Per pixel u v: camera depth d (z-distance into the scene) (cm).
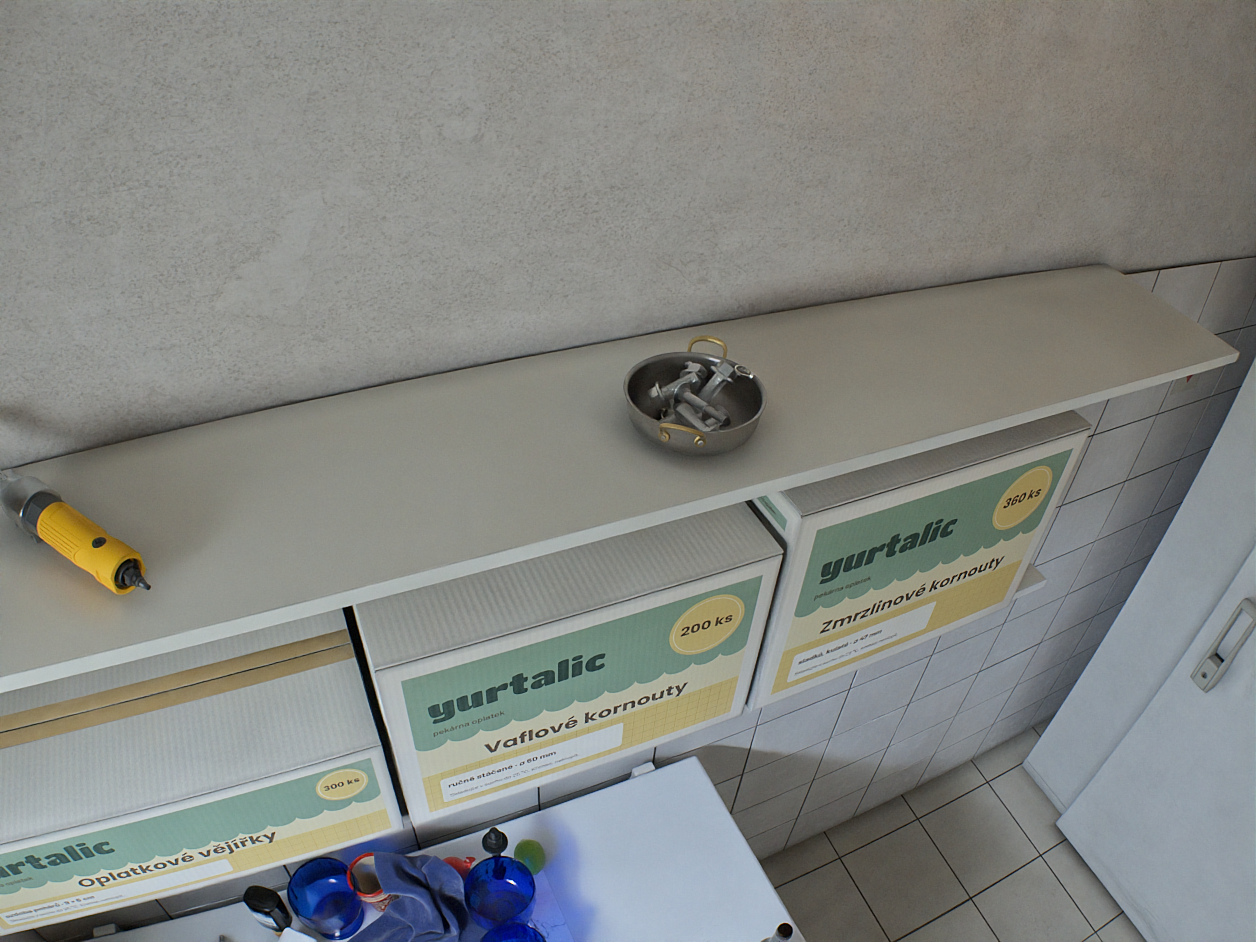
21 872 76.1
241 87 70.9
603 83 85.2
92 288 75.6
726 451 87.9
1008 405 99.5
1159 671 208.6
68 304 75.4
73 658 63.9
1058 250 131.1
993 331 113.8
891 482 96.5
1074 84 110.5
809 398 97.9
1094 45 107.3
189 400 87.4
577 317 102.0
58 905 81.6
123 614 67.9
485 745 94.1
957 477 100.6
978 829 249.0
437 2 73.5
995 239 123.3
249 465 83.9
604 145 89.7
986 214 119.3
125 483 80.7
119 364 81.4
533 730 96.0
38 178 67.2
